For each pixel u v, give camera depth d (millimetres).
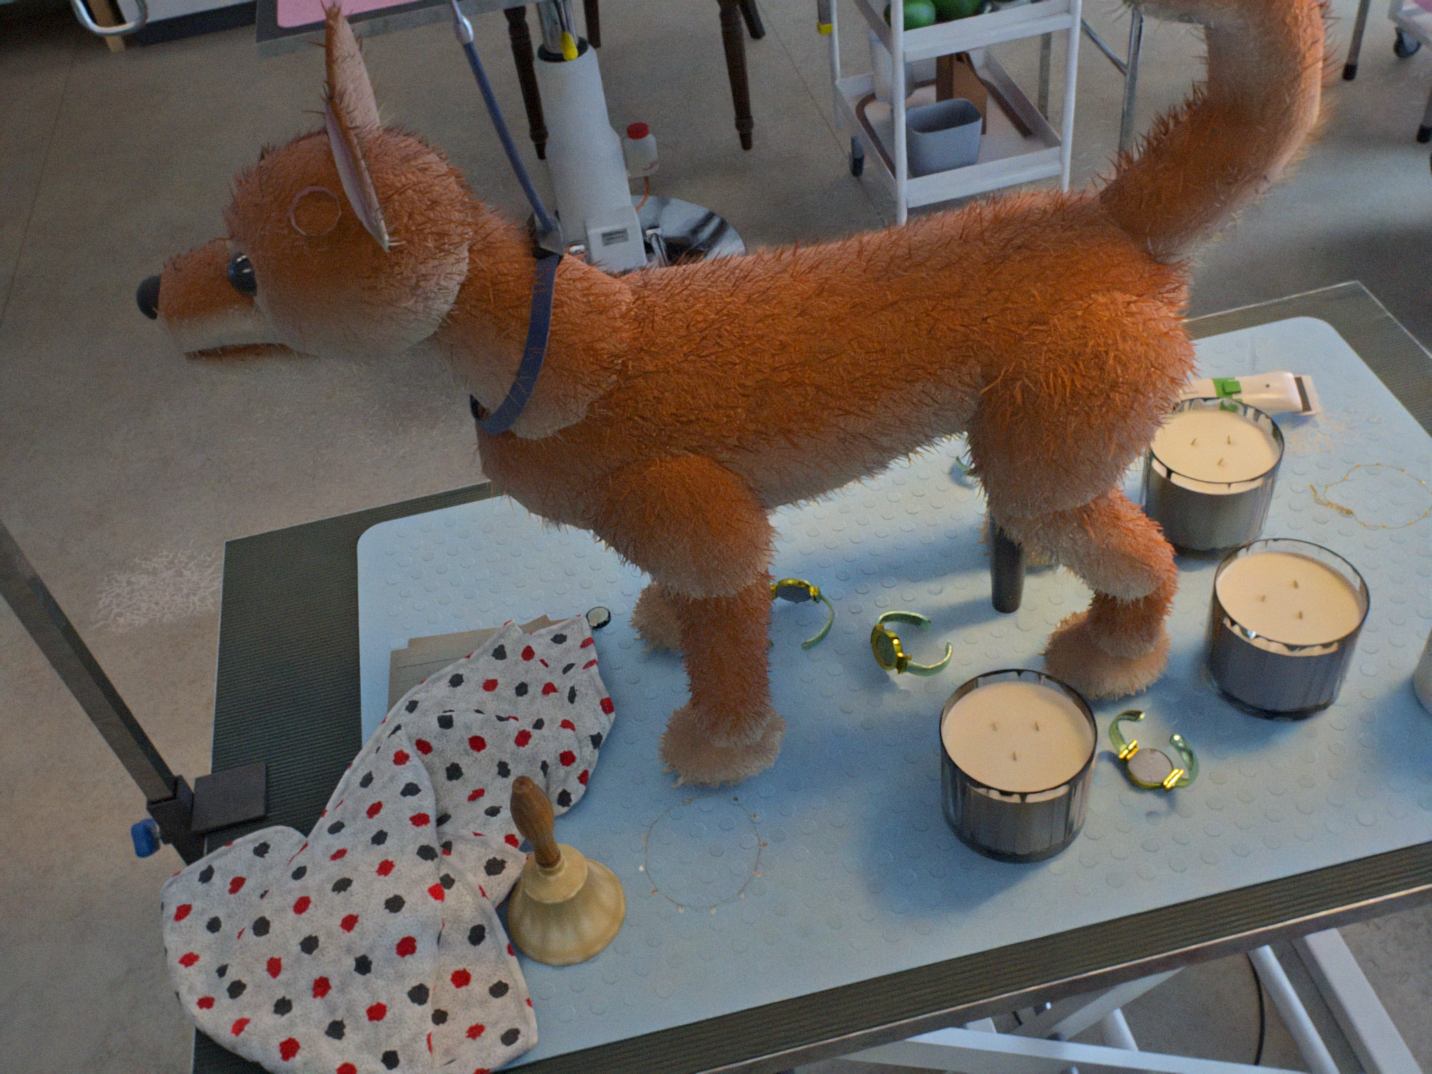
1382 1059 1465
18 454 2602
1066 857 943
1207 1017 1581
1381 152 2752
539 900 909
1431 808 934
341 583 1220
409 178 722
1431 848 917
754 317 815
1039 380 822
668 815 1006
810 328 816
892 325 820
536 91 3014
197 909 983
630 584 1174
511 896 964
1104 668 1007
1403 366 1249
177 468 2515
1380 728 984
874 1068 1587
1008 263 825
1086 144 2905
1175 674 1038
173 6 3736
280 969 915
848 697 1062
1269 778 967
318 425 2553
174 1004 1754
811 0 3539
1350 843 925
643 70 3382
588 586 1177
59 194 3300
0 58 3904
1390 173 2698
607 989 916
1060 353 820
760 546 867
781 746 1036
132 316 2888
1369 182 2686
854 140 2846
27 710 2140
